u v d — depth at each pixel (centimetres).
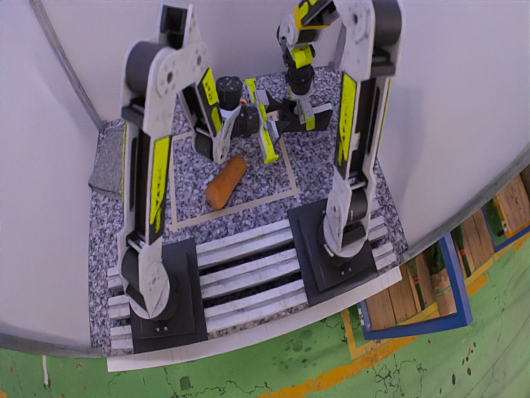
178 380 110.4
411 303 110.5
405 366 116.6
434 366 115.5
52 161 42.5
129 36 52.6
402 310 109.3
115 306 47.7
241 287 51.3
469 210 35.9
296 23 41.6
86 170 59.1
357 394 111.8
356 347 121.4
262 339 51.4
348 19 26.1
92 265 53.6
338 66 81.8
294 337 122.9
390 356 119.1
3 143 25.7
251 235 55.4
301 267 52.8
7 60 25.1
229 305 49.6
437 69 39.8
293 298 50.9
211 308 49.2
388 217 63.1
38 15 33.1
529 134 21.9
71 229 48.1
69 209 48.3
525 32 18.4
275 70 79.1
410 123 52.1
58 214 43.3
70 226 47.8
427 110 45.5
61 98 47.0
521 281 133.8
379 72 26.8
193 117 45.3
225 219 60.7
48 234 38.5
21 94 30.7
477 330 122.0
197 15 56.2
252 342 51.0
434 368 115.0
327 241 46.5
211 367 114.7
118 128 67.7
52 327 33.8
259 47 70.3
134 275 34.5
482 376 109.4
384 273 60.3
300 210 57.5
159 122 28.0
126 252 35.5
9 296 23.5
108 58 54.2
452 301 99.5
